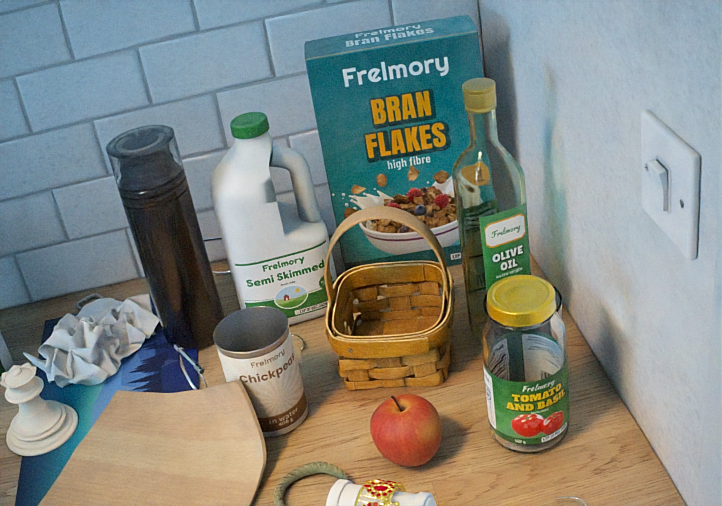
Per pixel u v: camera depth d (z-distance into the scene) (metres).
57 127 1.133
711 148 0.616
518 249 0.964
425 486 0.870
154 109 1.143
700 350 0.708
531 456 0.881
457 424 0.934
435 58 1.030
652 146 0.696
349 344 0.957
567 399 0.871
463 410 0.949
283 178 1.219
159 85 1.128
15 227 1.187
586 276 0.966
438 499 0.854
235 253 1.057
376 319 1.098
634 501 0.813
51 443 0.985
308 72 1.029
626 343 0.883
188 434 0.967
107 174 1.176
